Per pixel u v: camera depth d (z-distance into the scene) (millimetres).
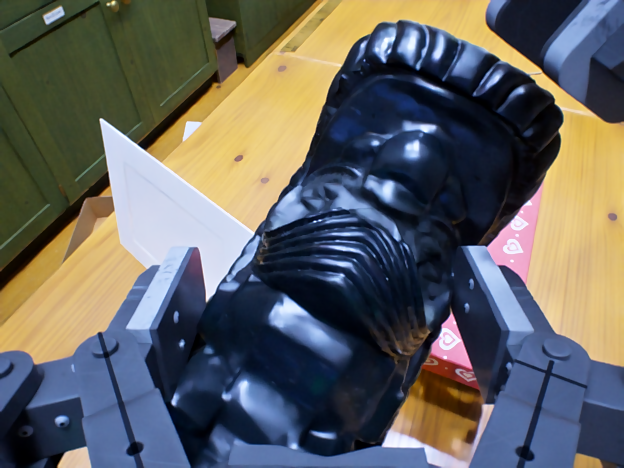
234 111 583
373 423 121
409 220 125
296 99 596
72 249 1552
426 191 124
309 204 136
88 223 1681
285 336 114
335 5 779
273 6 2503
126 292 405
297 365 115
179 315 116
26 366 89
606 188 471
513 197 136
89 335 378
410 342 120
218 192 486
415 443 314
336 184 133
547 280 399
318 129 151
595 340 360
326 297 109
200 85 2205
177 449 68
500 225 141
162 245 379
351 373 113
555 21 97
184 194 318
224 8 2259
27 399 87
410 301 111
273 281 118
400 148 125
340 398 115
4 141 1375
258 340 117
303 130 552
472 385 282
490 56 122
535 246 424
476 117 125
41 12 1358
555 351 88
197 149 535
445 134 131
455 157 131
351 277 106
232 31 2333
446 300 132
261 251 126
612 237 428
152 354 102
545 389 82
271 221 134
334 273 107
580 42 76
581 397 80
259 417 117
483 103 123
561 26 80
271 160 517
